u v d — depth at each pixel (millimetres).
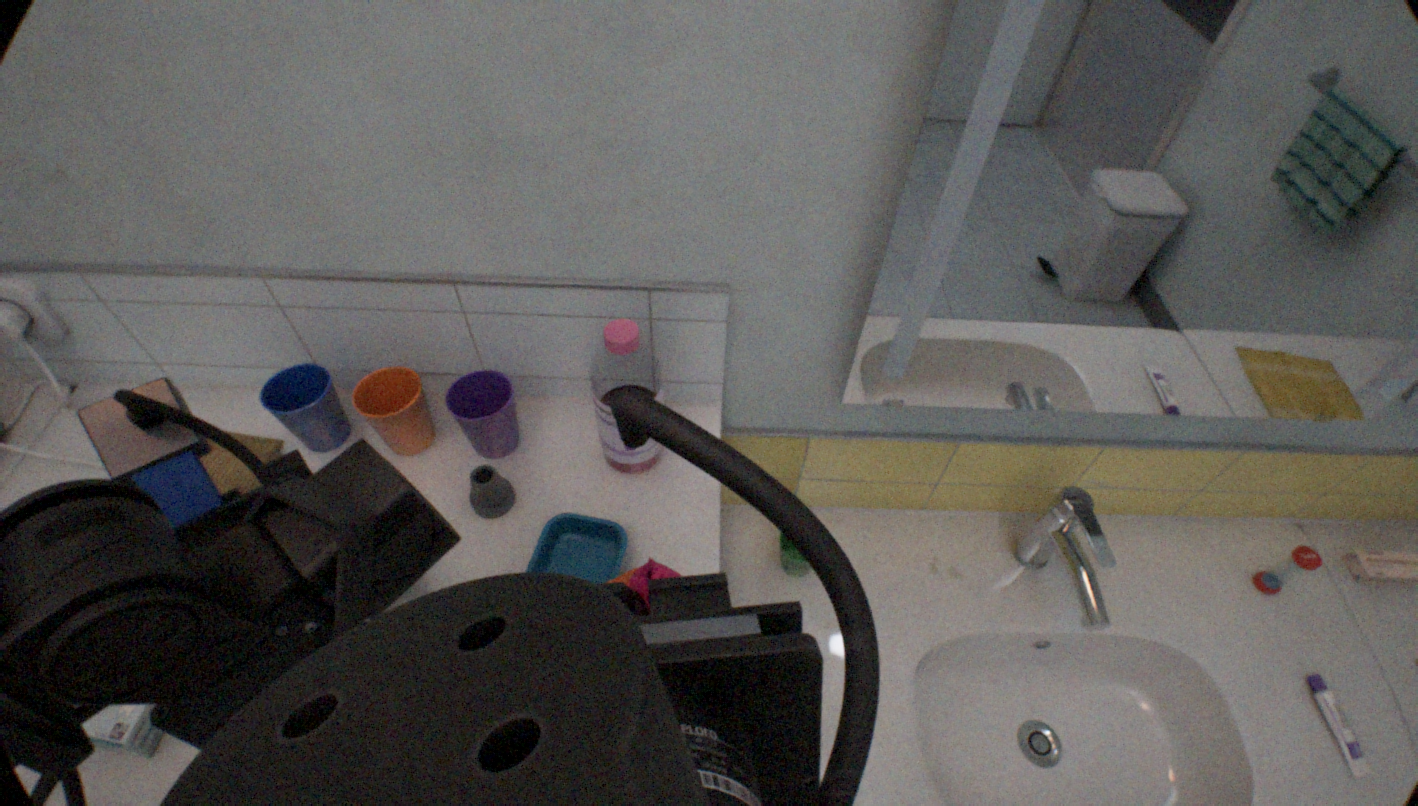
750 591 901
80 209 600
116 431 317
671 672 171
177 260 648
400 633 93
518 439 748
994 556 949
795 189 580
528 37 482
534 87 512
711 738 160
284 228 617
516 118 532
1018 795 856
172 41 483
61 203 594
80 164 563
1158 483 926
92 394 773
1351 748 778
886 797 744
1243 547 972
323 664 90
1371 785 757
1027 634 886
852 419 834
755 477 121
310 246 633
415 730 74
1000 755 889
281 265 652
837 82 506
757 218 604
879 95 513
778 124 533
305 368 709
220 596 269
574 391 785
